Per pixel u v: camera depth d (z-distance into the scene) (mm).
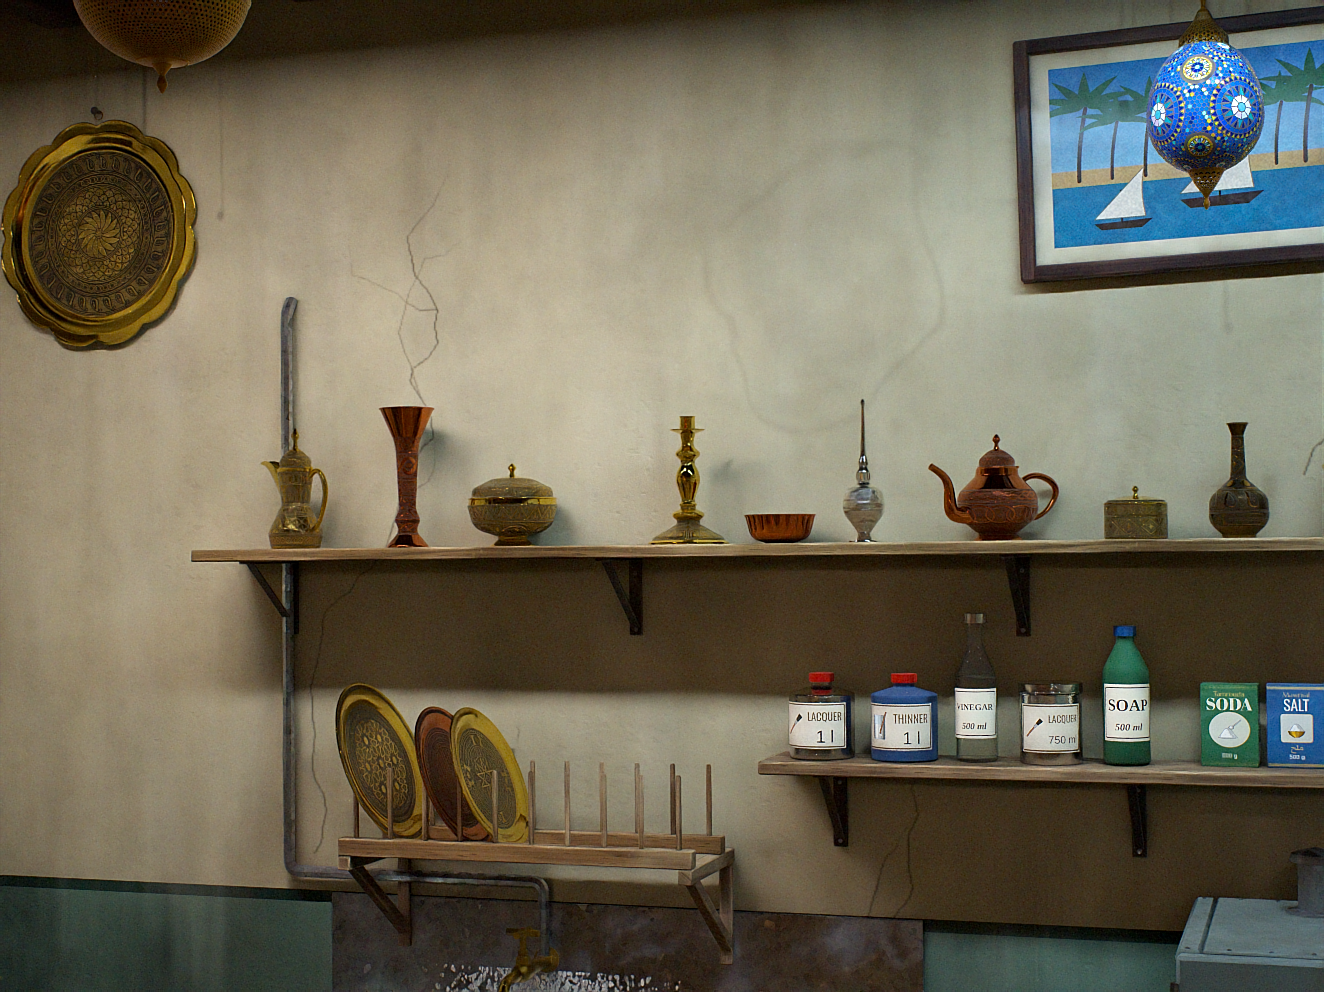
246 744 3811
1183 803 3269
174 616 3866
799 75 3499
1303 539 3028
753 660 3502
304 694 3775
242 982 3802
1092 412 3329
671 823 3462
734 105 3535
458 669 3677
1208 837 3256
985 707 3257
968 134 3404
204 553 3619
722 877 3488
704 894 3335
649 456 3570
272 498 3805
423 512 3706
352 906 3723
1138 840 3265
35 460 3973
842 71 3475
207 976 3826
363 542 3743
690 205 3557
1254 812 3234
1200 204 3263
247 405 3826
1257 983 2717
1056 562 3342
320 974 3751
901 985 3398
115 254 3917
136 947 3876
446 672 3684
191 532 3858
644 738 3562
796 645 3478
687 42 3565
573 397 3618
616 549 3372
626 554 3366
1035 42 3356
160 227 3888
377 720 3601
